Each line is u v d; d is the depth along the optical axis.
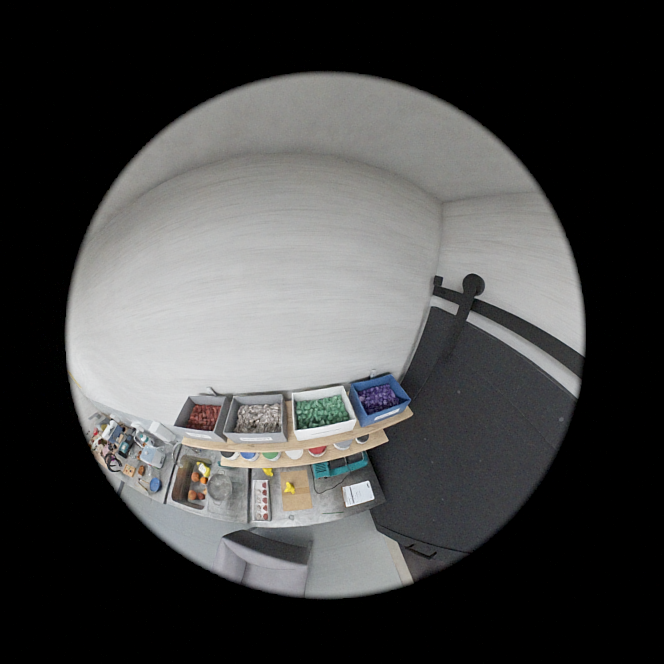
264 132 0.085
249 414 0.398
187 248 0.211
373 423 0.434
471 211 0.188
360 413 0.430
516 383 0.130
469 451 0.213
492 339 0.203
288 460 0.519
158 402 0.404
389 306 0.432
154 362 0.310
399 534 0.309
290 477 0.688
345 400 0.470
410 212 0.282
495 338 0.203
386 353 0.541
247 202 0.206
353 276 0.358
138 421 0.437
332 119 0.072
